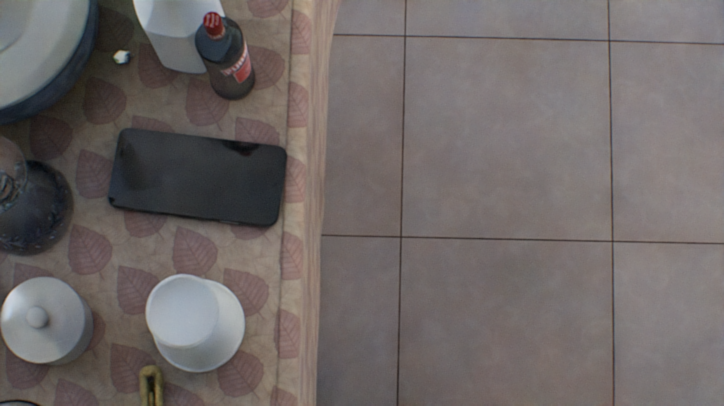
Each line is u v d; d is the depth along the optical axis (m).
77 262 1.149
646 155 1.933
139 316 1.138
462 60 1.967
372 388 1.868
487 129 1.944
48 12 1.104
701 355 1.870
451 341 1.880
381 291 1.896
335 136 1.945
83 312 1.091
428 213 1.919
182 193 1.151
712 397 1.857
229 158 1.157
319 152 1.350
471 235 1.912
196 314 1.053
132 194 1.151
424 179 1.930
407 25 1.980
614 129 1.942
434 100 1.955
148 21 1.083
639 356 1.871
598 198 1.920
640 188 1.922
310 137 1.217
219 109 1.176
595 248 1.905
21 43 1.098
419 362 1.874
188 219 1.155
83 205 1.160
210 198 1.150
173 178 1.154
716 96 1.950
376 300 1.894
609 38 1.971
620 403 1.858
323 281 1.901
